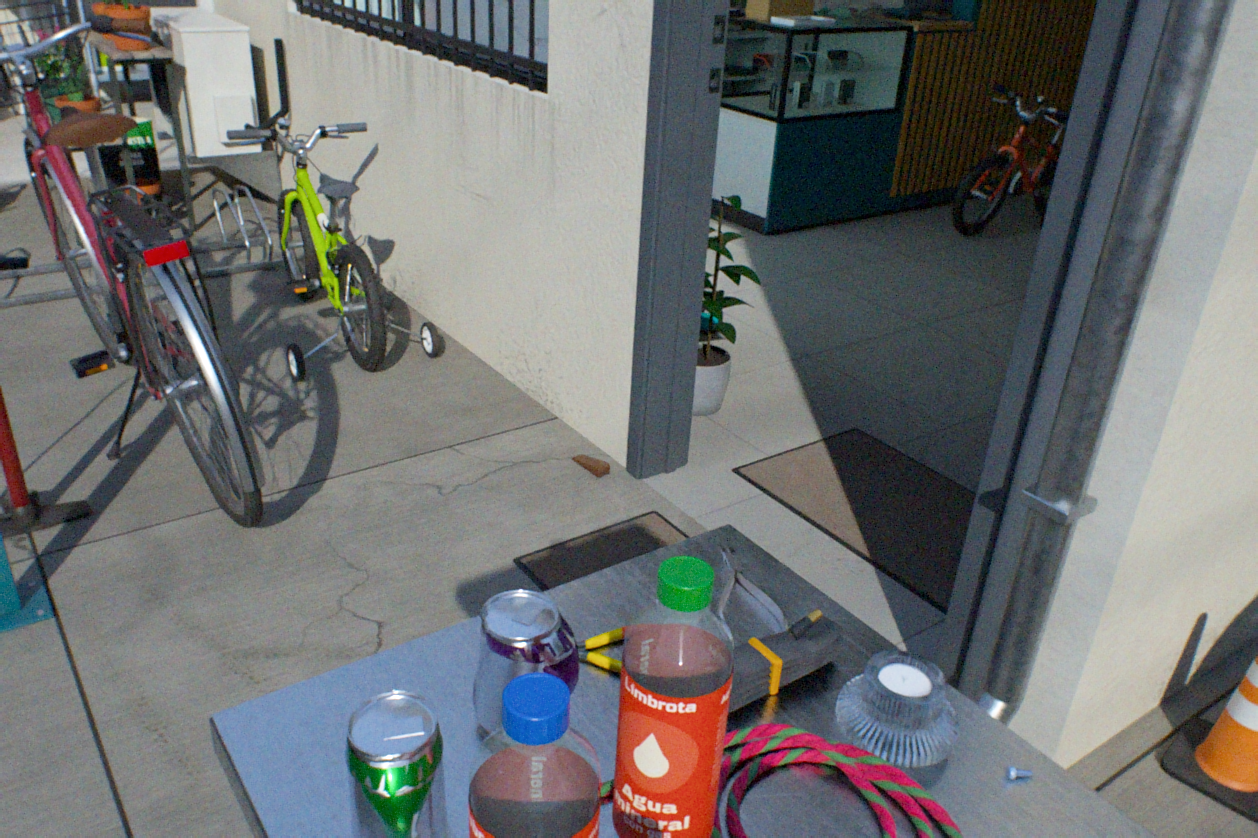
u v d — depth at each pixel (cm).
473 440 287.0
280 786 68.7
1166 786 184.7
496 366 328.4
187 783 174.0
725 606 88.7
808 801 69.9
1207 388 153.8
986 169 472.5
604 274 264.0
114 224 236.4
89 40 422.3
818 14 485.7
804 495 268.0
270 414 294.4
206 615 213.5
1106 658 176.0
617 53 237.9
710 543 97.3
